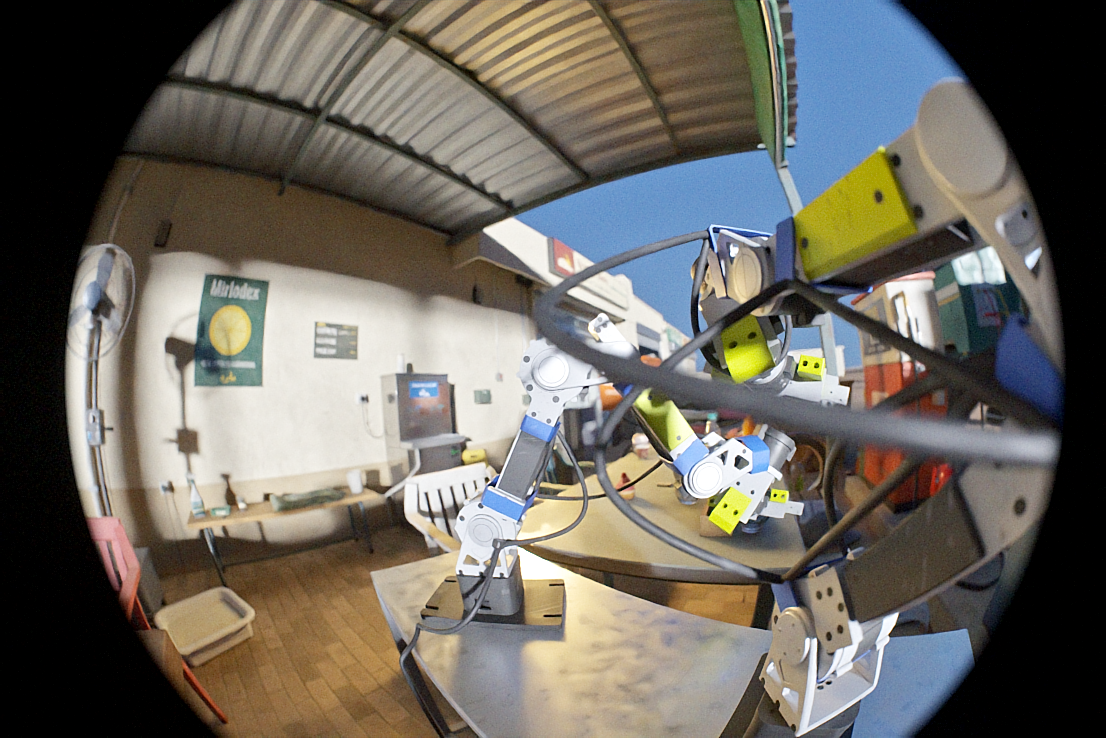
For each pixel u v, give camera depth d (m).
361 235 2.402
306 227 1.914
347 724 0.426
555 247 4.319
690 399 0.062
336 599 1.208
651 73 1.282
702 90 1.349
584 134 1.884
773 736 0.087
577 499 0.511
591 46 1.093
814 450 2.059
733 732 0.127
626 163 2.240
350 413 2.283
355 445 2.286
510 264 3.599
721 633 0.288
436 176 2.222
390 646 0.950
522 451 0.391
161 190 0.603
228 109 0.634
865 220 0.087
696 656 0.259
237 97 0.591
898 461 1.154
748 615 1.043
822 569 0.137
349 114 1.273
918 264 0.092
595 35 1.021
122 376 0.541
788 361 0.281
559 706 0.209
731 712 0.158
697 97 1.411
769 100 1.050
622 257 0.195
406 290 2.857
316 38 0.581
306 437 1.915
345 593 1.292
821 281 0.147
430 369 3.065
